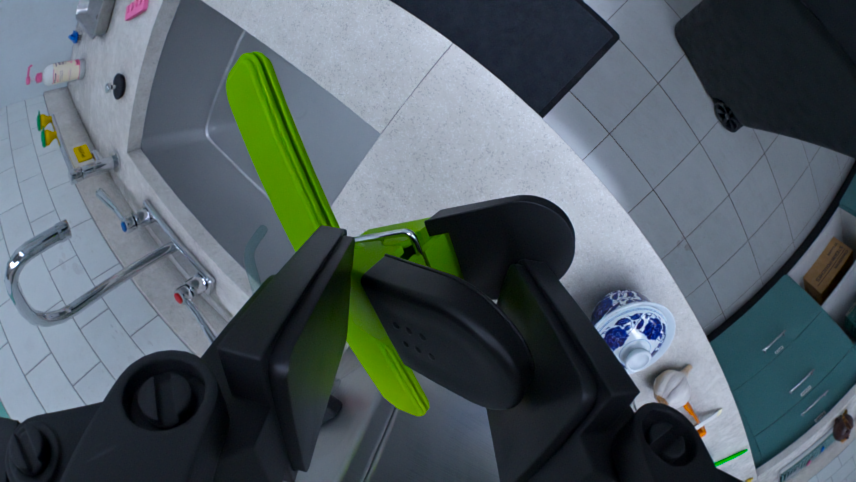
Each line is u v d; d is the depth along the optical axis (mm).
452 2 888
